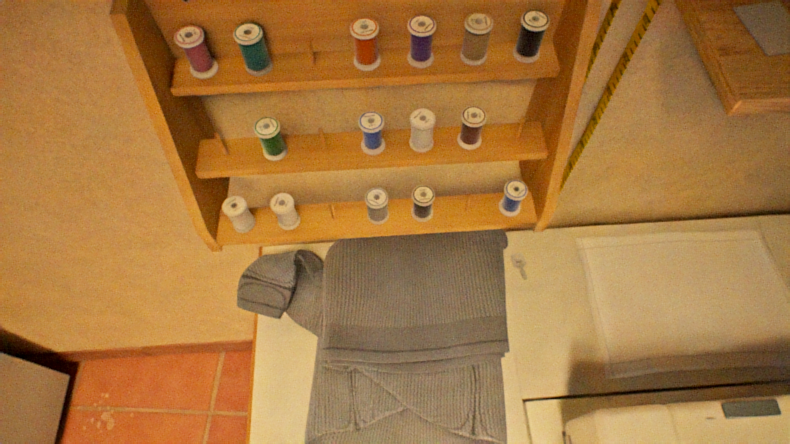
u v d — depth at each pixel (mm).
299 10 484
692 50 578
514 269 874
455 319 765
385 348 762
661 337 818
